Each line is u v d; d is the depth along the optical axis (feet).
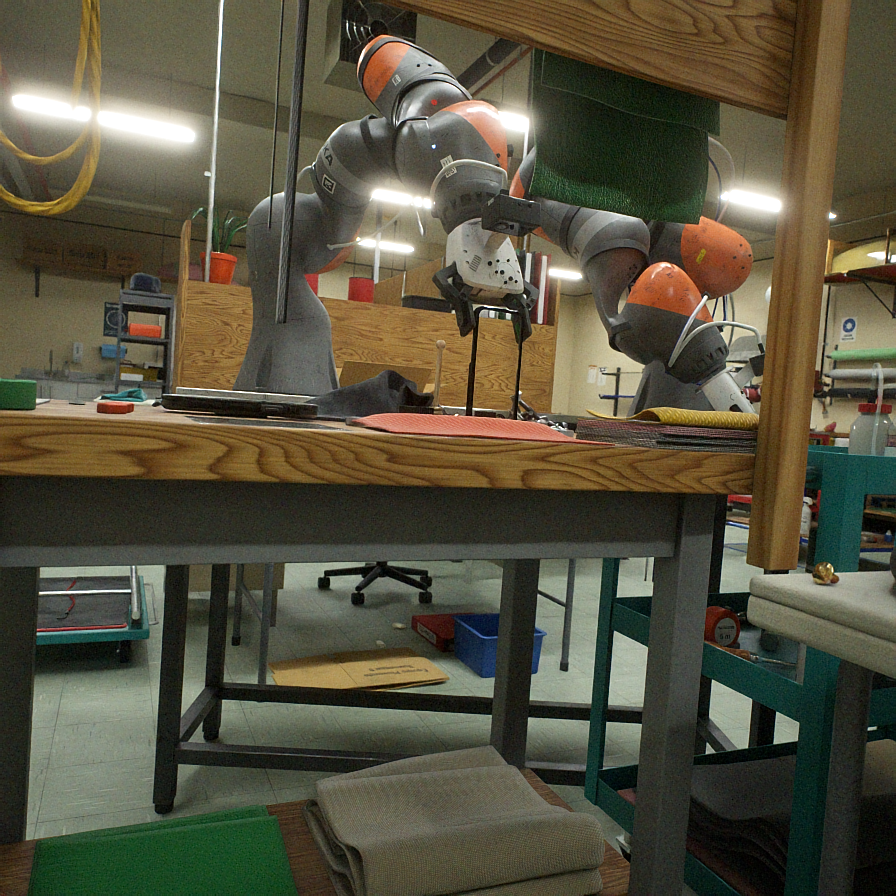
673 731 2.850
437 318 9.725
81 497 2.026
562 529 2.632
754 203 22.068
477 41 16.516
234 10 15.952
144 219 31.885
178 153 25.869
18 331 30.374
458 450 2.238
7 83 17.828
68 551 2.023
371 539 2.357
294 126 2.204
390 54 4.301
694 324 4.124
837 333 25.622
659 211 2.873
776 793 4.123
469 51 17.000
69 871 2.833
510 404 10.230
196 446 1.944
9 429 1.777
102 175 29.303
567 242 4.655
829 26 2.545
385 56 4.310
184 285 8.495
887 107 18.391
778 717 7.593
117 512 2.063
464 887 2.710
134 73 19.424
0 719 3.054
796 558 2.659
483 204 3.449
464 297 3.299
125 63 18.974
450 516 2.459
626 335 4.246
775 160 22.472
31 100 18.015
